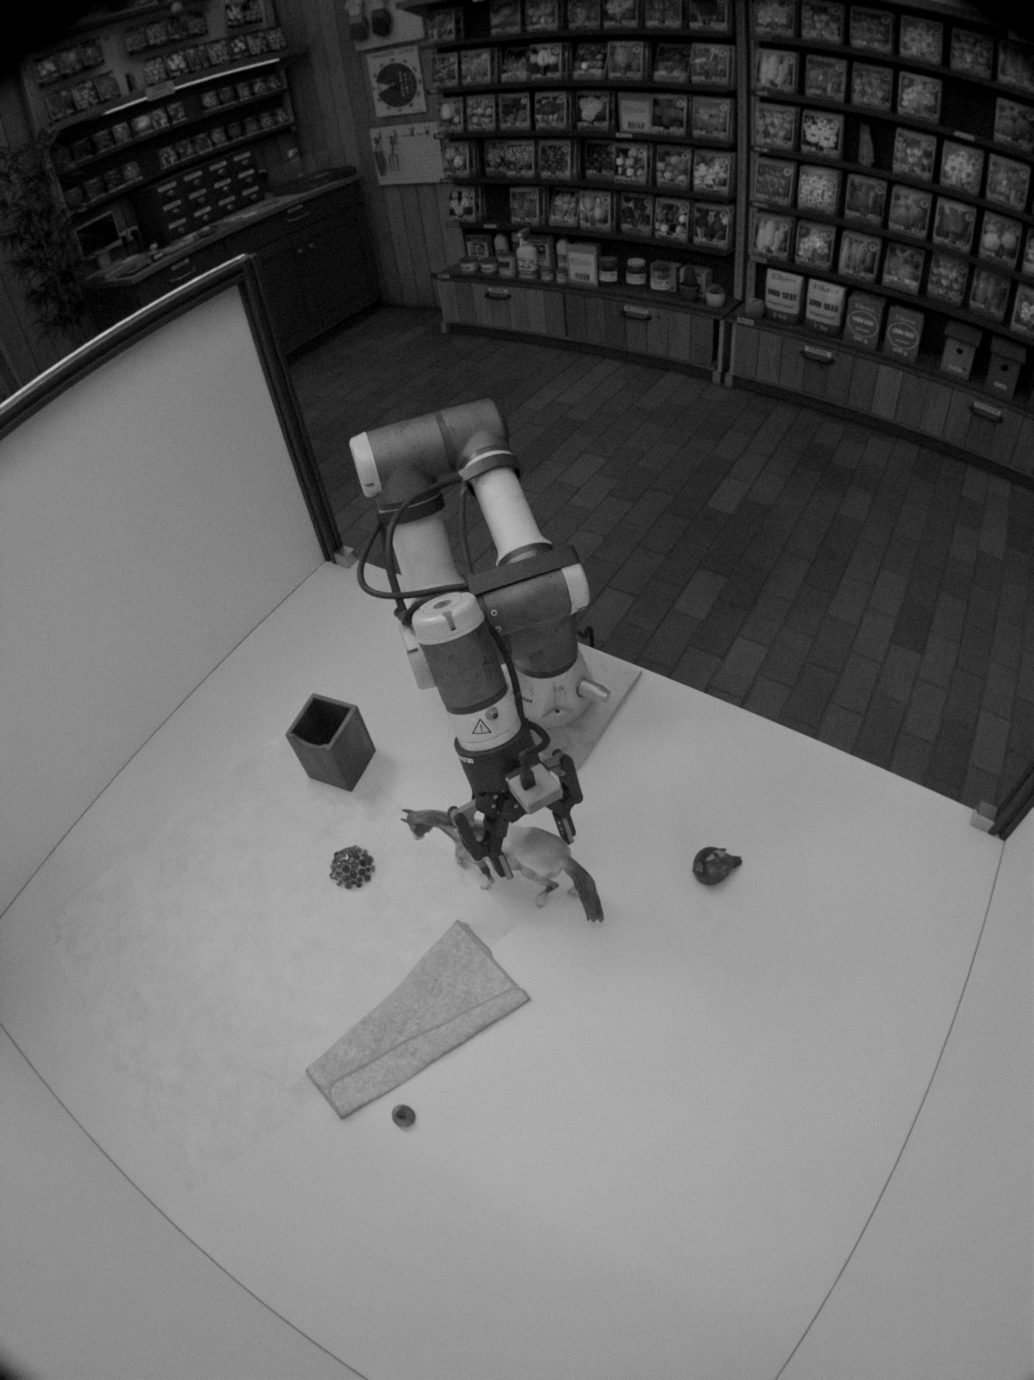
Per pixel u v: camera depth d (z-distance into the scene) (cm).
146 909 91.2
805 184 216.3
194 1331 43.4
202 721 110.7
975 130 166.6
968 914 81.2
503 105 245.5
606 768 99.6
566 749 100.7
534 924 87.2
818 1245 60.4
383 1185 69.0
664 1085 74.0
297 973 85.0
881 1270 49.3
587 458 265.0
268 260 298.8
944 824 89.3
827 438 266.9
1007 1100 47.3
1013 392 223.9
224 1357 42.1
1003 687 187.5
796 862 88.7
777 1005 78.1
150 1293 45.0
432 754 103.3
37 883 94.4
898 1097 69.2
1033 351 220.9
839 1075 72.0
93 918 90.6
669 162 239.9
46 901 92.5
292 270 314.5
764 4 161.0
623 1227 64.7
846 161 207.2
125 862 95.9
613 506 245.9
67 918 90.7
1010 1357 23.1
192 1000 83.1
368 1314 59.5
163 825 99.4
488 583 73.7
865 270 230.3
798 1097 71.2
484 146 277.0
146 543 95.2
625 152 242.7
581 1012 80.1
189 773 104.7
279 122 293.0
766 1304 57.2
